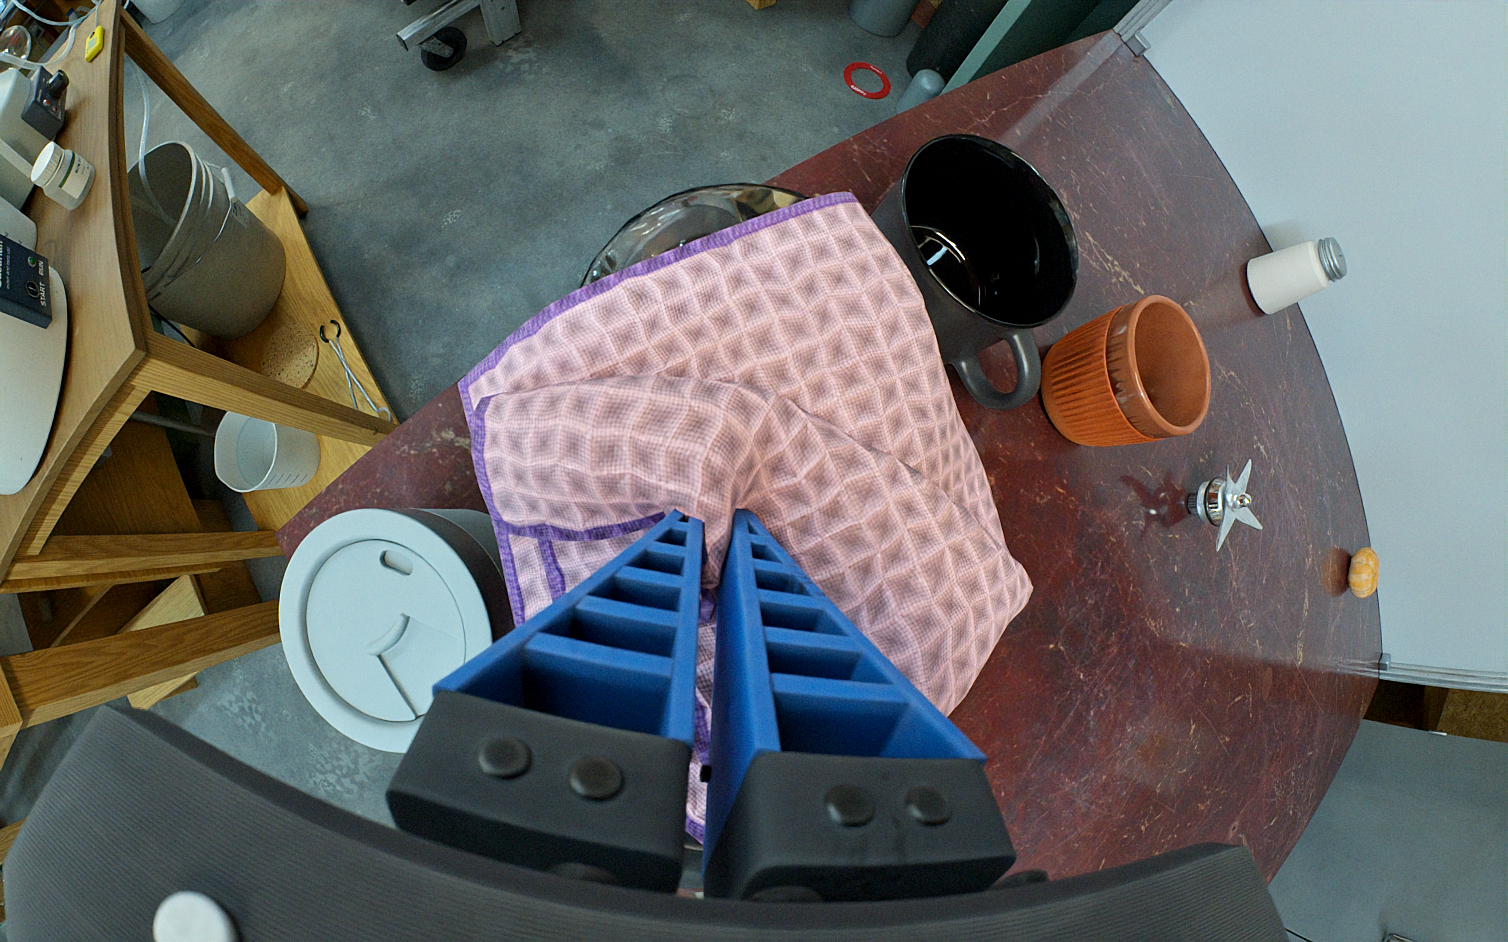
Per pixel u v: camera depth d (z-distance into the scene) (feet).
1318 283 0.976
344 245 3.569
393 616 0.536
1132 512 1.071
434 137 3.743
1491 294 0.457
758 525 0.338
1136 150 1.211
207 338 2.950
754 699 0.180
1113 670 1.028
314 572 0.524
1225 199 1.269
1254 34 0.875
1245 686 1.092
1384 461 1.124
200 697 3.017
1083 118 1.189
